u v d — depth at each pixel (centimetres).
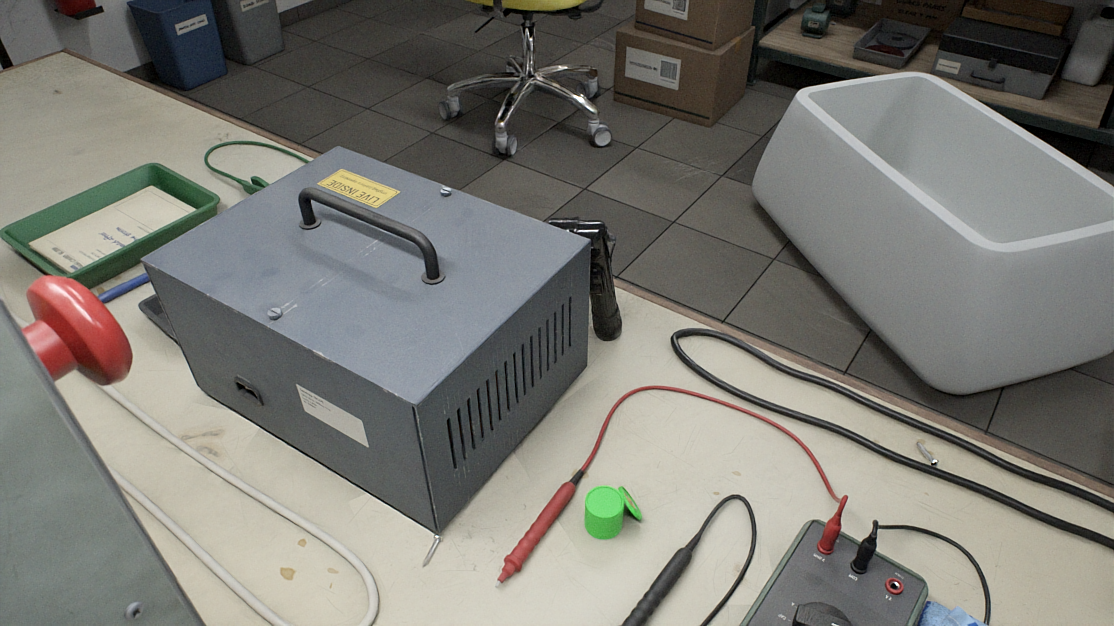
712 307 214.4
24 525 18.7
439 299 56.4
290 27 364.3
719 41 275.6
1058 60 260.0
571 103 276.0
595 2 389.1
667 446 65.6
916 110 236.9
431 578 56.4
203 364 65.4
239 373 62.0
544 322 60.3
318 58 338.1
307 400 57.6
